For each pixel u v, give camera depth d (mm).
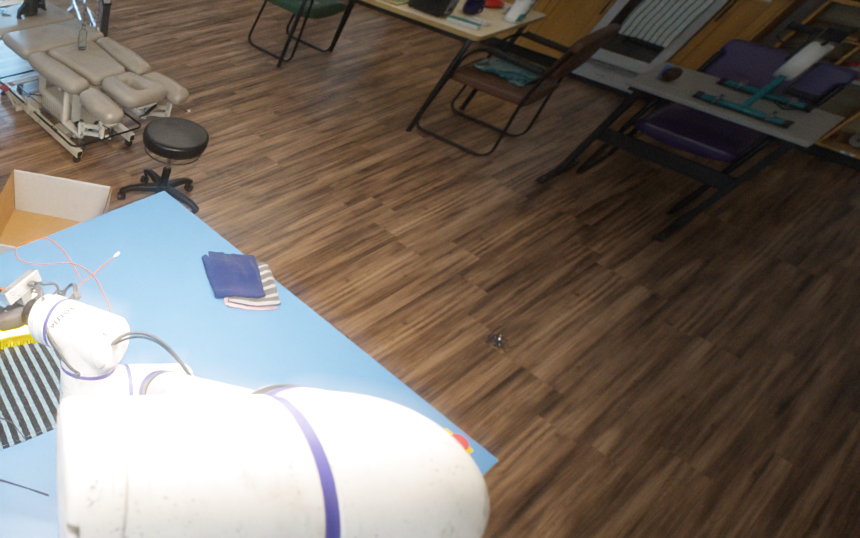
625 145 3057
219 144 3574
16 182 2851
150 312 1462
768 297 2660
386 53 4731
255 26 5129
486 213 3097
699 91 2640
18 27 3497
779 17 3536
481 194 3231
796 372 2334
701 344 2434
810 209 3199
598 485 1949
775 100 2503
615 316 2544
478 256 2828
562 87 4317
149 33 4945
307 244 2866
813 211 3185
